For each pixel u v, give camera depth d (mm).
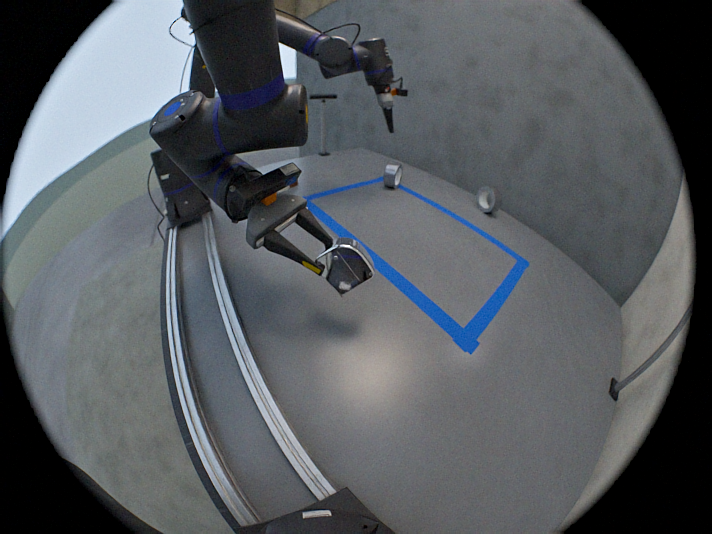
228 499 134
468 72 683
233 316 381
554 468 121
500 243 640
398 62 944
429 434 254
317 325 413
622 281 391
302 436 255
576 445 131
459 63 685
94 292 1267
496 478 163
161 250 1834
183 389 259
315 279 504
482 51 549
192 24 70
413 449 237
